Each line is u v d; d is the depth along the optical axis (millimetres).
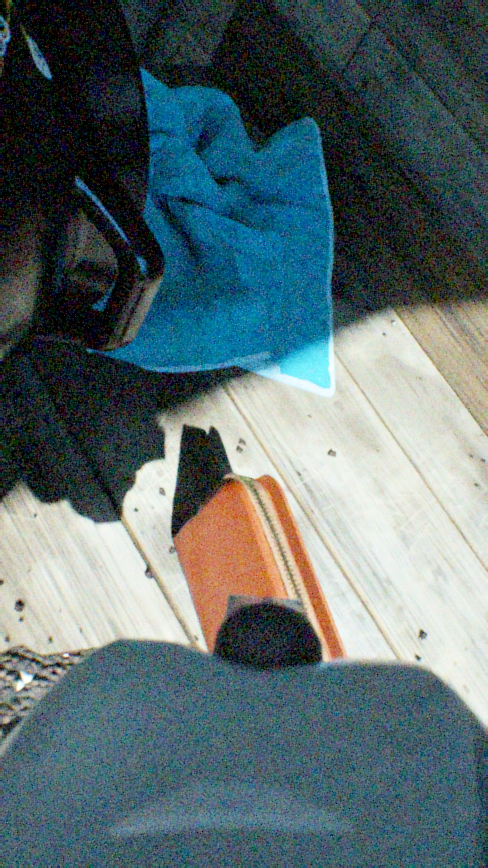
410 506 478
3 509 344
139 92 264
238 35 623
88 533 359
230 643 88
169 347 420
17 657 309
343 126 569
